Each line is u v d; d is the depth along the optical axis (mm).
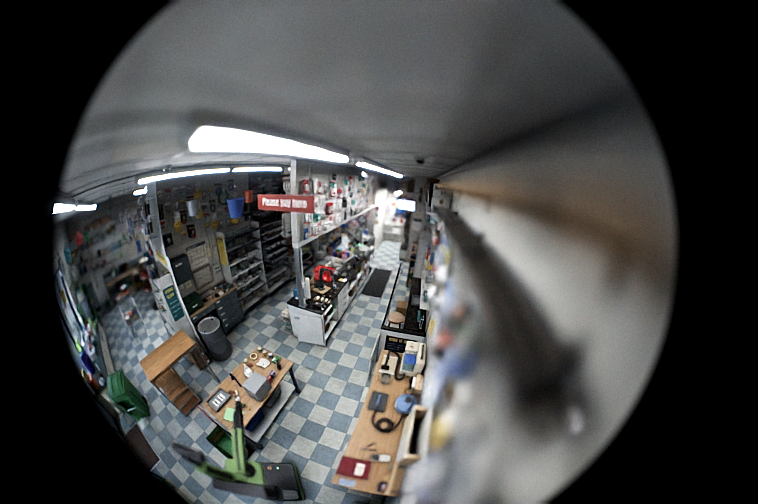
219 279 3431
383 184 7887
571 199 110
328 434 1784
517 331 261
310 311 3226
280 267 5332
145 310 2793
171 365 1317
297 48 221
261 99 436
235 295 3473
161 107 230
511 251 624
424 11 118
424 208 6785
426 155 1599
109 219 2050
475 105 416
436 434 482
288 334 3614
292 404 2163
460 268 522
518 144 580
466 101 403
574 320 227
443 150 1240
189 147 797
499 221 773
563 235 152
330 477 1137
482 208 1046
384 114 653
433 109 532
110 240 2247
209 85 256
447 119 602
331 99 509
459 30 142
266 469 937
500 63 188
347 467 930
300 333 3298
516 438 92
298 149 1026
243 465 556
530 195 167
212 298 2958
